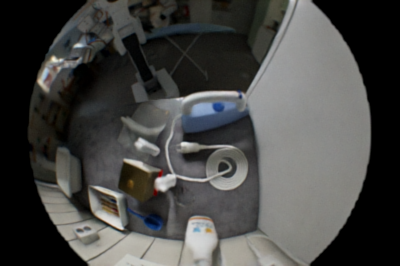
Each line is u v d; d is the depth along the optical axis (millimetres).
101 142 373
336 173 55
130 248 142
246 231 266
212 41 2133
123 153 362
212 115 334
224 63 1788
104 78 1788
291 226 120
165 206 306
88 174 315
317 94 104
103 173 328
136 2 954
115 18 208
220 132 393
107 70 1889
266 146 313
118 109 427
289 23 87
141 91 1096
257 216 286
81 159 335
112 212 267
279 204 203
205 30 766
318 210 66
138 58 629
